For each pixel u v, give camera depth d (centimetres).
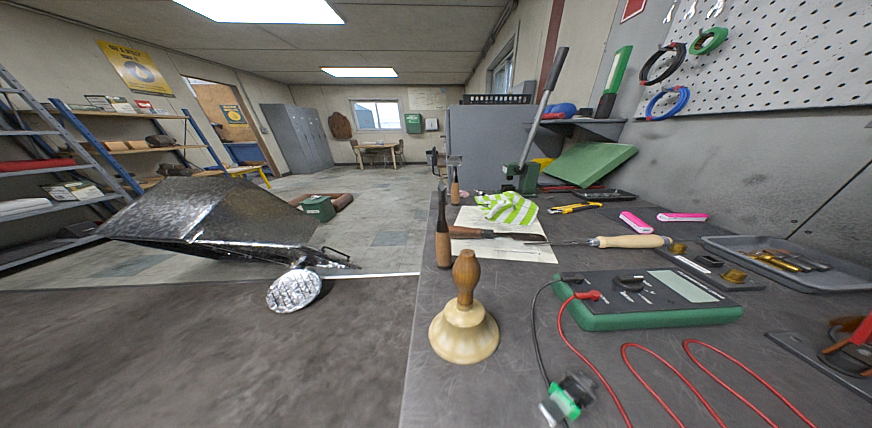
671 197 63.2
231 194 117.3
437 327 24.7
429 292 31.9
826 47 35.8
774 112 43.1
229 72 358.6
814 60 37.1
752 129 46.2
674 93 59.3
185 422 74.7
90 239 184.4
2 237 167.8
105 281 145.9
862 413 18.1
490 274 35.8
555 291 30.5
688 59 55.6
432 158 294.2
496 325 25.8
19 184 175.6
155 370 91.1
